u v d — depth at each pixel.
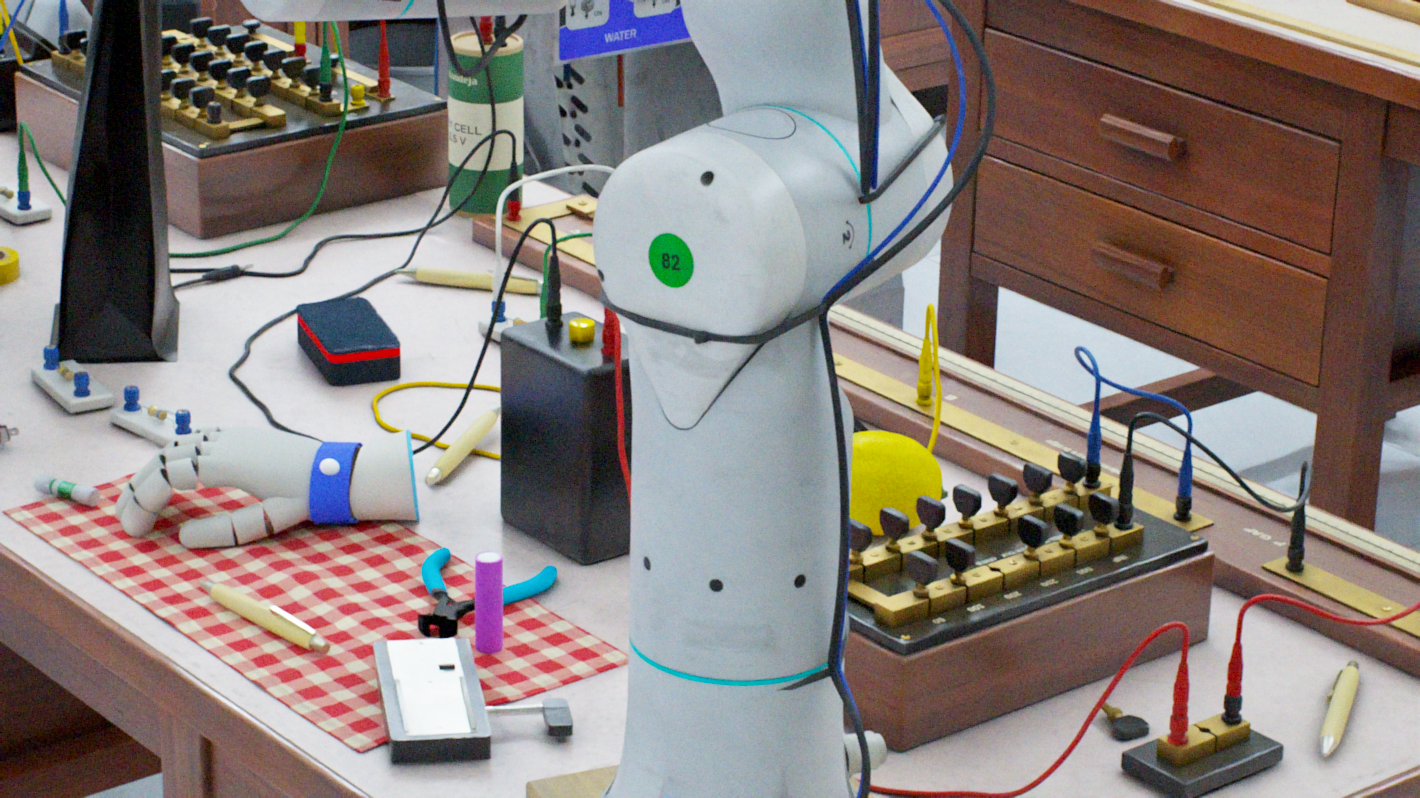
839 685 1.956
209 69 3.133
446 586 2.381
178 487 2.424
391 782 2.119
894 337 2.783
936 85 6.034
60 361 2.758
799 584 1.934
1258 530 2.457
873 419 2.673
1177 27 3.867
